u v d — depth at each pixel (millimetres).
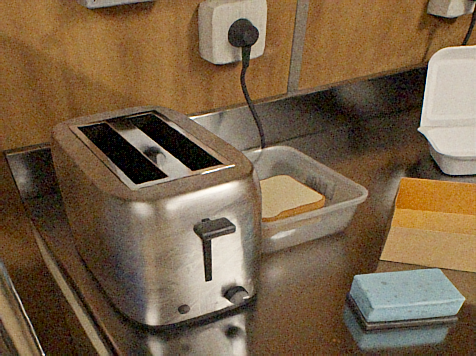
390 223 637
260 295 616
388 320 554
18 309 271
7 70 706
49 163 798
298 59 871
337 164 869
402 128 964
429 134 857
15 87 725
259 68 855
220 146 531
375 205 761
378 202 767
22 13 670
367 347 542
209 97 854
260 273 649
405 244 630
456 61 864
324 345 547
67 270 675
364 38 899
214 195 470
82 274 665
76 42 717
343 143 930
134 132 567
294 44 849
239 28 733
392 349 538
